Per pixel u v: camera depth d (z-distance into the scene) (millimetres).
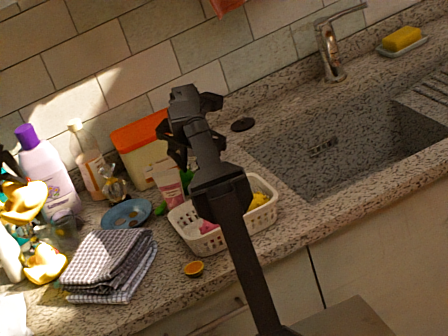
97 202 1970
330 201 1637
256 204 1627
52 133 1966
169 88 2008
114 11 1884
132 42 1929
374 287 1728
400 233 1685
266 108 2065
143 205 1848
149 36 1935
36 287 1755
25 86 1895
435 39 2053
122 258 1593
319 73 2106
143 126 1930
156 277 1631
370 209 1608
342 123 2039
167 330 1608
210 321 1631
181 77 2006
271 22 2016
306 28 2053
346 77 2044
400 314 1785
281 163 2033
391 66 2016
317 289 1681
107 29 1897
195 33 1968
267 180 1784
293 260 1629
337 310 1610
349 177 2111
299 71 2086
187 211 1710
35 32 1848
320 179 2087
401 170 1639
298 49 2071
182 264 1637
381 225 1660
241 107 2079
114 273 1567
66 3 1842
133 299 1598
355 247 1664
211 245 1607
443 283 1785
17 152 1959
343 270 1681
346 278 1693
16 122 1926
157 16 1920
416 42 2040
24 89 1897
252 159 1881
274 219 1636
